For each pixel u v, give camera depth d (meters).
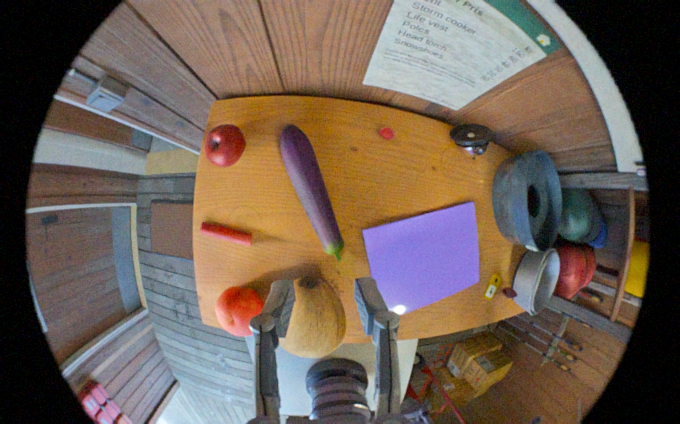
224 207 0.291
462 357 1.252
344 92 0.285
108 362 0.410
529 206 0.347
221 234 0.285
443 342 1.416
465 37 0.101
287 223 0.302
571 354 0.406
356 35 0.148
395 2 0.084
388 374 0.051
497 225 0.335
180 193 1.139
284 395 0.517
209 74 0.203
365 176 0.306
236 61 0.184
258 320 0.076
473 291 0.347
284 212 0.300
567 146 0.185
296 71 0.233
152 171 1.064
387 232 0.306
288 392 0.516
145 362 0.887
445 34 0.109
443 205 0.322
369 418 0.344
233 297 0.248
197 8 0.063
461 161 0.317
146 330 1.061
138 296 1.106
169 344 1.206
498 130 0.280
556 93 0.093
